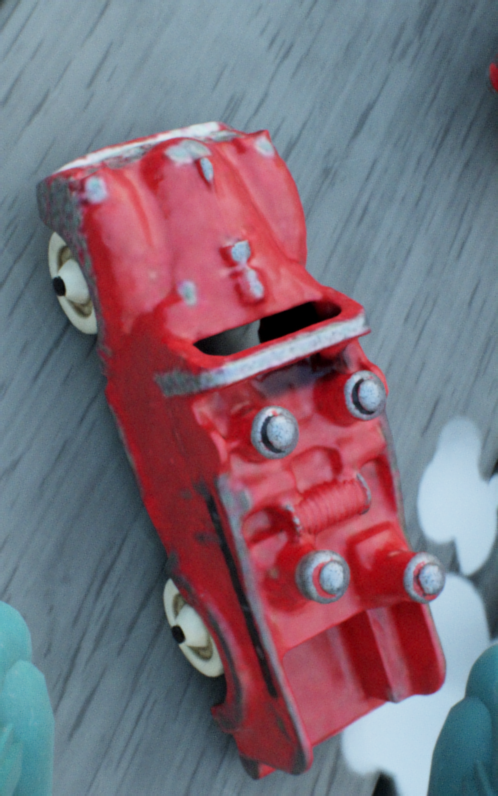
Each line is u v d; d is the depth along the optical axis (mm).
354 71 238
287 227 192
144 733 203
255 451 172
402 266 240
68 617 197
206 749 209
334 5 237
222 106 221
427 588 179
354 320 181
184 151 182
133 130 211
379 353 235
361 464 187
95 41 209
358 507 185
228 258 179
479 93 255
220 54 222
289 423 169
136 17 213
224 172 184
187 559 193
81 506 200
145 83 213
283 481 178
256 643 182
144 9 214
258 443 169
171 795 204
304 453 183
